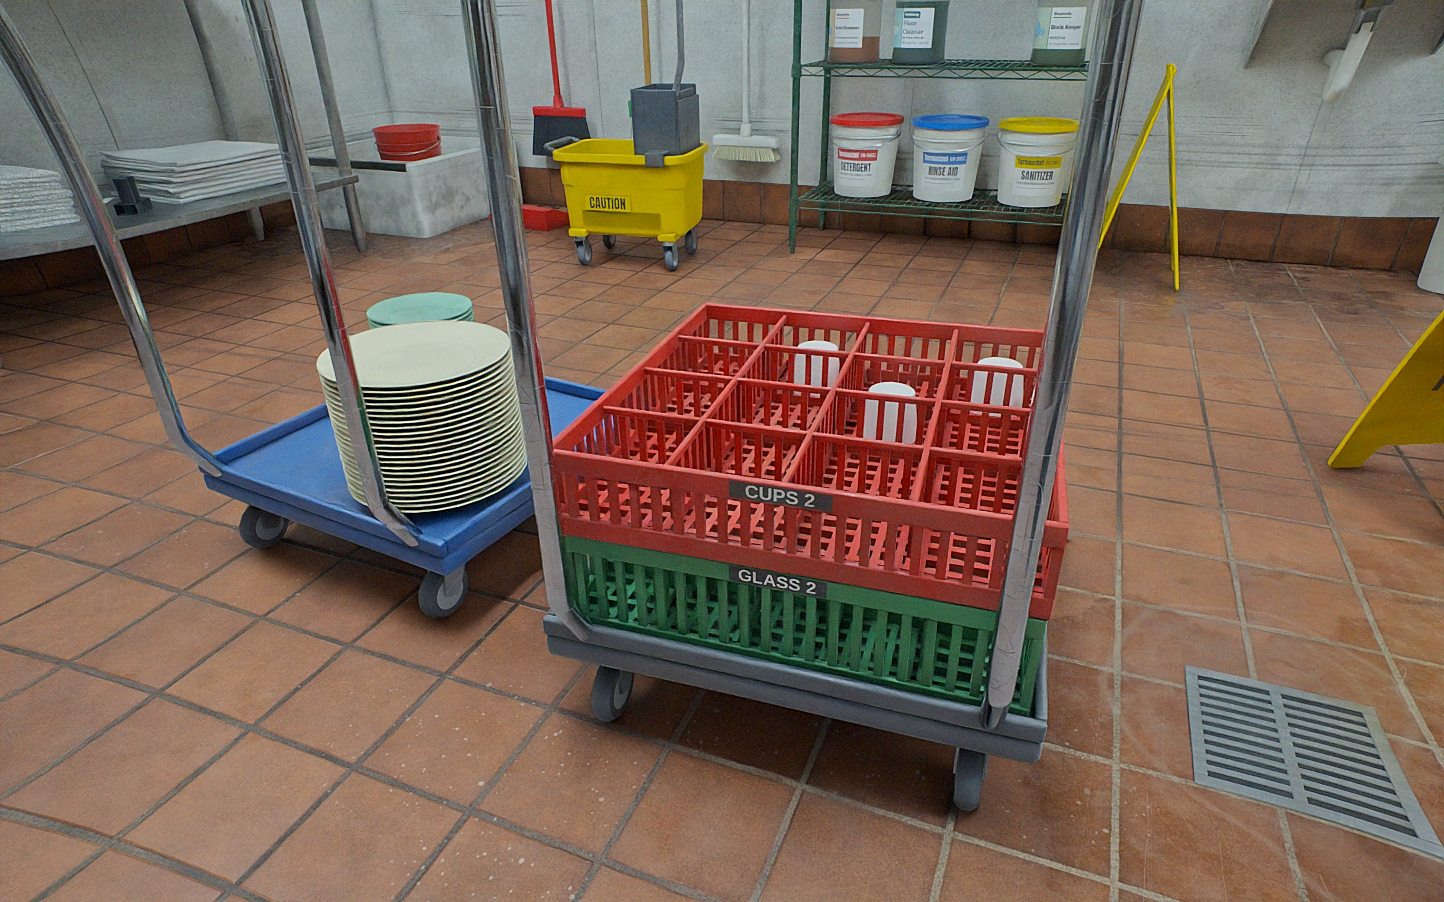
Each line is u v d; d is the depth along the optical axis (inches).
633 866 33.32
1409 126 97.36
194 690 42.16
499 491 48.56
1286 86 99.30
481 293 99.93
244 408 71.86
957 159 105.09
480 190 132.87
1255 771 36.95
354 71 138.30
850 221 124.83
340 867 33.38
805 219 127.23
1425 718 39.91
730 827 34.84
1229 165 104.61
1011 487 37.69
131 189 92.76
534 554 52.26
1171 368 77.17
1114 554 51.60
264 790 36.71
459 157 127.32
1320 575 49.45
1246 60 98.66
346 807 35.90
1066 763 37.57
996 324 88.28
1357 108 98.04
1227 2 97.99
